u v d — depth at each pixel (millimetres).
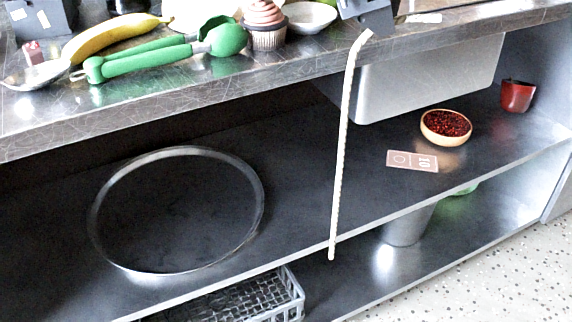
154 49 568
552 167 1287
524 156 1110
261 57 583
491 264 1390
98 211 989
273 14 574
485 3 741
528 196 1405
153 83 538
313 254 1296
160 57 548
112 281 844
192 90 538
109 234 935
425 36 653
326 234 930
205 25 599
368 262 1267
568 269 1356
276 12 577
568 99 1175
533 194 1383
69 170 1087
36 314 783
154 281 844
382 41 623
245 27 580
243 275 863
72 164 1081
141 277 851
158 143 1160
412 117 1255
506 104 1230
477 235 1329
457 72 827
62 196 1032
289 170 1090
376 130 1209
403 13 684
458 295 1307
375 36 630
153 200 1015
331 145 1162
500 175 1500
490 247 1445
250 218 967
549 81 1216
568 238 1457
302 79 601
